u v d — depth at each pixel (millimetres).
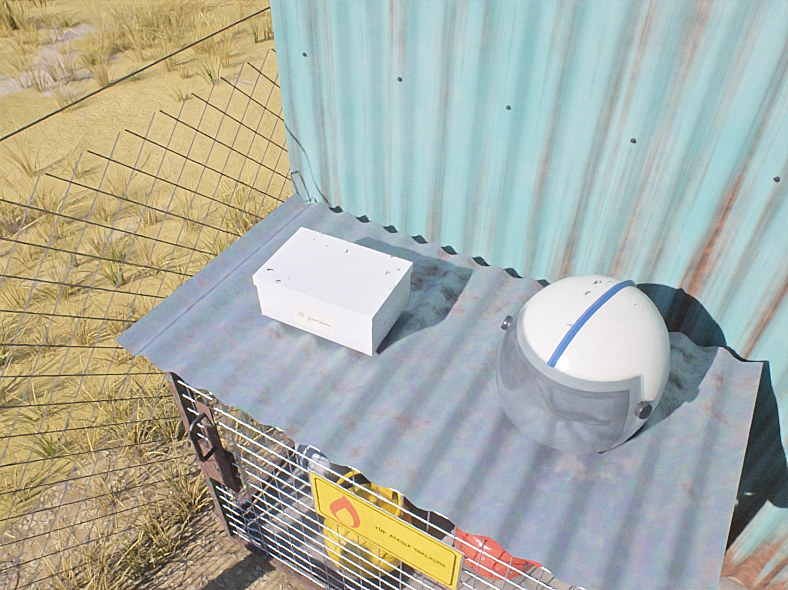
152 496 1706
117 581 1655
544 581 1664
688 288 1198
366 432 1047
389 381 1129
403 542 1143
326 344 1193
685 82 984
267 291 1168
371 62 1243
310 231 1252
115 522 1774
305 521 1780
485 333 1211
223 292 1275
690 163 1055
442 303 1269
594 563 877
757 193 1023
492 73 1141
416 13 1143
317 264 1179
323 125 1421
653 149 1078
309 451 1754
